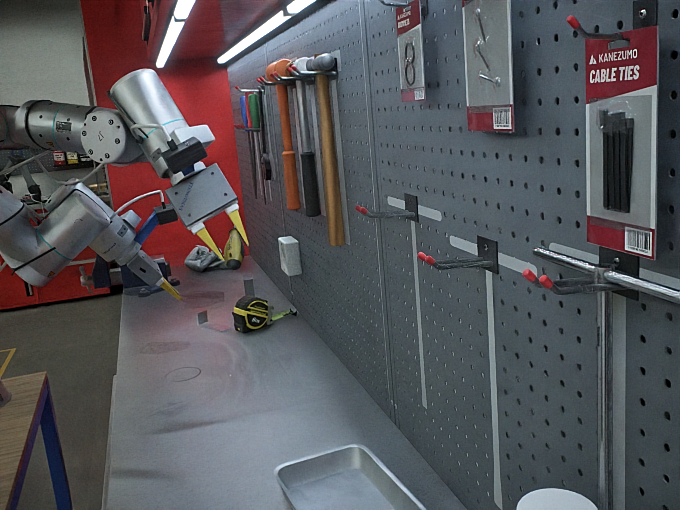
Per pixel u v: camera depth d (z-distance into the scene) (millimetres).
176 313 1848
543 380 637
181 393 1308
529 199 615
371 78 971
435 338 880
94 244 1522
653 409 495
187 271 2339
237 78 2176
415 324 943
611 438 531
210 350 1533
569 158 549
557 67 584
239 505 918
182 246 2442
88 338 4807
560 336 599
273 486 957
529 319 645
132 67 2284
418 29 741
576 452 601
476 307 751
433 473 953
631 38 433
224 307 1864
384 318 1072
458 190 752
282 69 1374
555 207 577
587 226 504
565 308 585
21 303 5705
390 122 923
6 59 5897
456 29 702
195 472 1013
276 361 1430
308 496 904
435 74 766
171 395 1303
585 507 526
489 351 735
